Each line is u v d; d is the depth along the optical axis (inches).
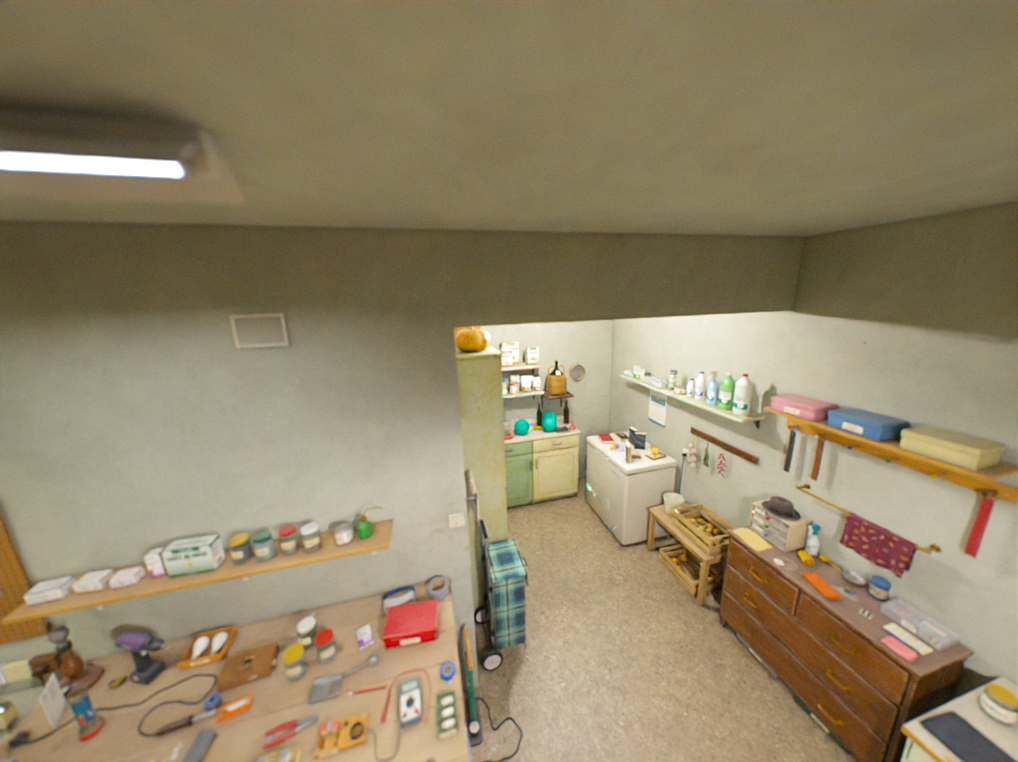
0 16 14.34
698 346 114.98
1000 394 54.96
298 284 55.91
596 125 25.03
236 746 47.27
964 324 58.00
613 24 15.75
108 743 48.02
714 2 14.72
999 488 55.38
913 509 66.22
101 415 52.83
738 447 103.18
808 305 81.17
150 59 17.07
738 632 91.19
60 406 51.29
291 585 66.41
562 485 157.80
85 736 48.32
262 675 55.66
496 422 89.84
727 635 94.82
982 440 55.01
